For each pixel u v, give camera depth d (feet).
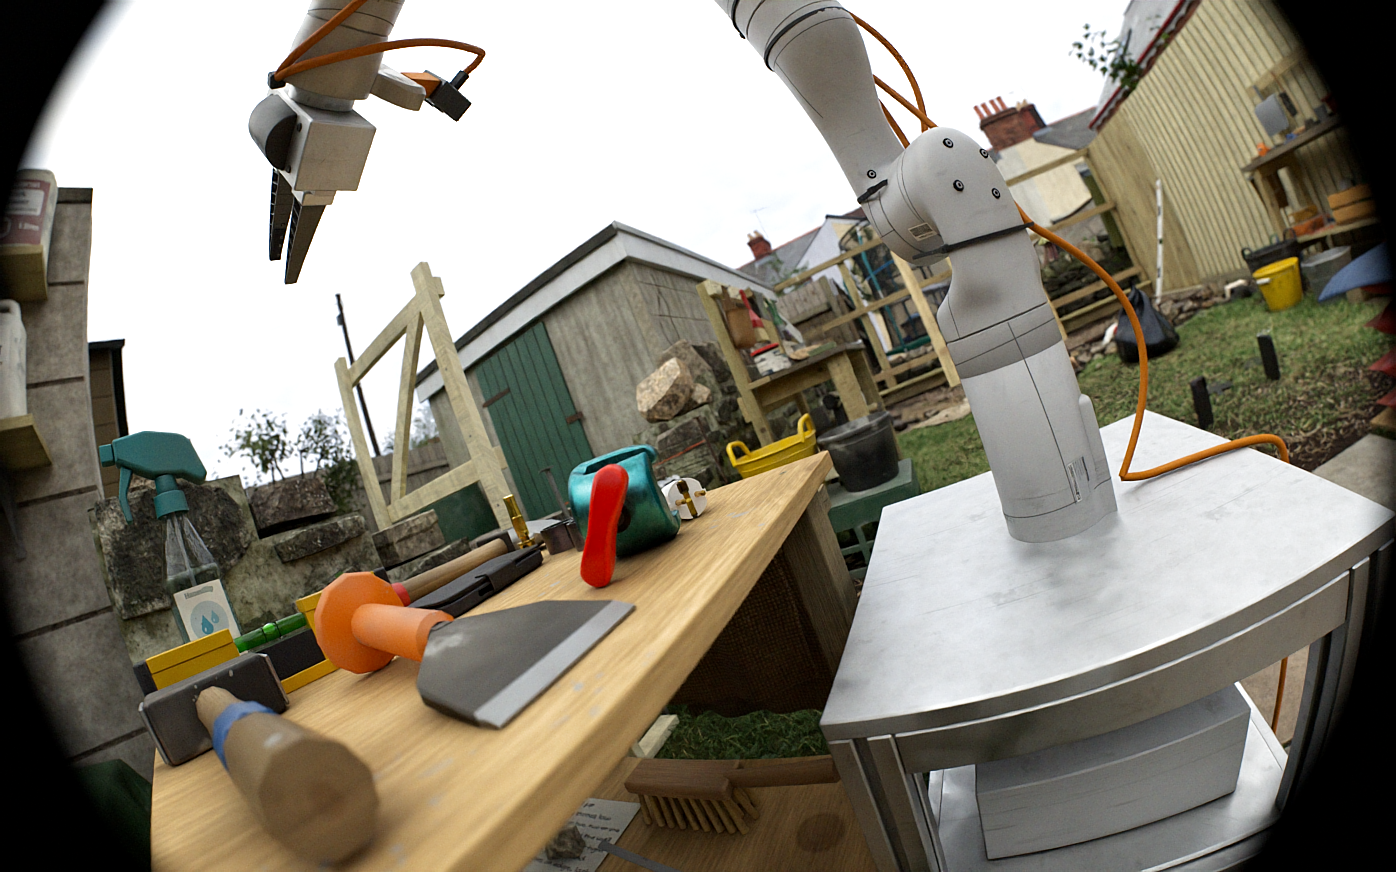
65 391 1.394
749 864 1.249
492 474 2.748
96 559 1.387
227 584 1.415
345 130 0.826
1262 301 5.016
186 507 0.897
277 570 1.658
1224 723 0.539
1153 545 0.711
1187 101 6.437
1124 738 0.720
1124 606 0.621
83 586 1.256
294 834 0.200
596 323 9.670
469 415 2.769
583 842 1.564
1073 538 0.936
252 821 0.280
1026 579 0.898
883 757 0.728
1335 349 2.203
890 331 22.075
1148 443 1.128
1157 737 0.652
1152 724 0.695
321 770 0.248
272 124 0.723
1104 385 6.335
